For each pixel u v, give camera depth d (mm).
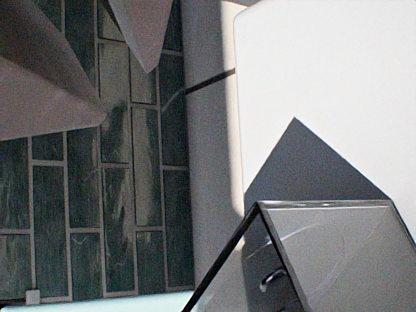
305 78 290
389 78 252
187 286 1548
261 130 313
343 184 271
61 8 1419
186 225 1564
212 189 1521
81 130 1413
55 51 61
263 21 314
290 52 298
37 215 1323
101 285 1398
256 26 318
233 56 1471
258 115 315
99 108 64
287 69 300
